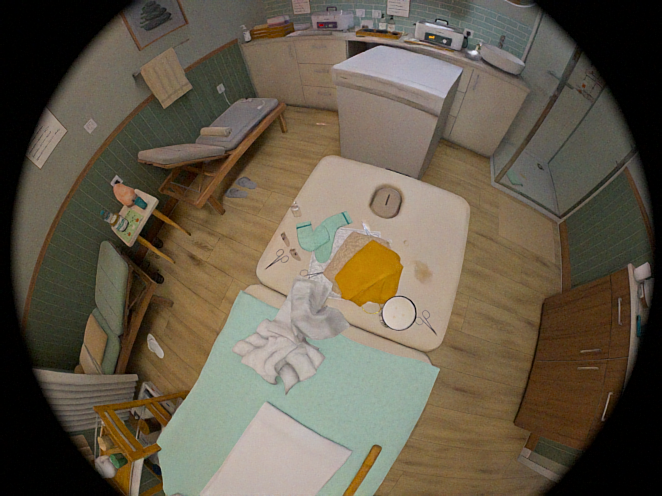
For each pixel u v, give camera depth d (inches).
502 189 59.41
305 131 76.00
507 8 22.27
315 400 22.45
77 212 31.49
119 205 45.20
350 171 35.01
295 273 28.96
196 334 49.85
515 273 49.36
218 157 53.95
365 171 34.81
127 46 21.99
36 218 18.66
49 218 22.85
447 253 28.38
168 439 19.95
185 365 46.51
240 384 23.50
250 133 61.38
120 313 36.48
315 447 18.96
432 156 64.06
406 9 40.20
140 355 47.40
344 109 44.92
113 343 35.54
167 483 15.53
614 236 25.15
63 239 28.54
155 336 49.81
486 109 48.35
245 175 69.40
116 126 33.90
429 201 31.79
